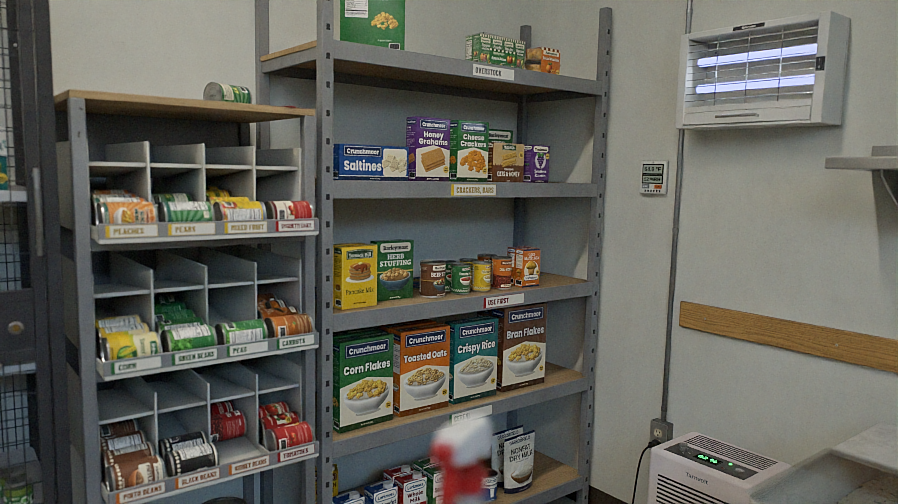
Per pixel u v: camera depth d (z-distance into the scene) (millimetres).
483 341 2363
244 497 2282
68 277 1747
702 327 2307
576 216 2744
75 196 1466
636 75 2480
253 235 1641
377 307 2037
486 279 2339
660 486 2090
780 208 2094
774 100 2078
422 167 2120
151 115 1904
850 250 1944
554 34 2782
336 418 2043
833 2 1942
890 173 1660
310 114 1785
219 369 2012
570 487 2664
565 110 2758
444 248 2727
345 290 1992
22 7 1354
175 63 2016
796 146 2046
